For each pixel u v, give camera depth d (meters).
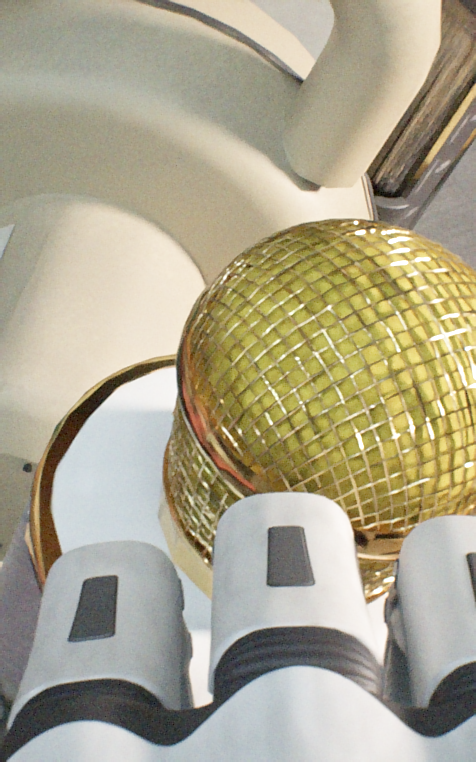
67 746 0.150
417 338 0.234
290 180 0.436
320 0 0.676
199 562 0.263
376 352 0.232
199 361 0.242
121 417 0.288
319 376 0.231
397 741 0.150
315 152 0.430
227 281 0.245
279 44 0.453
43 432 0.396
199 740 0.151
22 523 0.285
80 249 0.428
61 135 0.430
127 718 0.153
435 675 0.163
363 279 0.238
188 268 0.448
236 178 0.431
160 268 0.437
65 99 0.424
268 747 0.148
